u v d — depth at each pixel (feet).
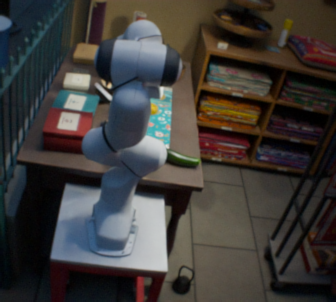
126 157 4.063
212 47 8.321
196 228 8.334
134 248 4.637
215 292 7.130
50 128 5.150
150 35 3.501
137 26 3.497
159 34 3.567
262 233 8.553
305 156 10.081
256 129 9.563
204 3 9.194
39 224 5.930
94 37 9.170
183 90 7.311
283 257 7.492
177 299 6.873
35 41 6.190
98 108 6.316
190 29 9.589
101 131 3.970
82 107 5.921
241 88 8.880
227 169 10.124
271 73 9.289
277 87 8.786
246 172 10.173
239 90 8.900
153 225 4.980
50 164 5.089
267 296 7.233
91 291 6.672
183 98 7.072
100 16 8.896
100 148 3.977
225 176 9.885
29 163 5.069
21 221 6.224
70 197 5.082
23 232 6.480
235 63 9.211
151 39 3.503
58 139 5.185
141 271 4.448
